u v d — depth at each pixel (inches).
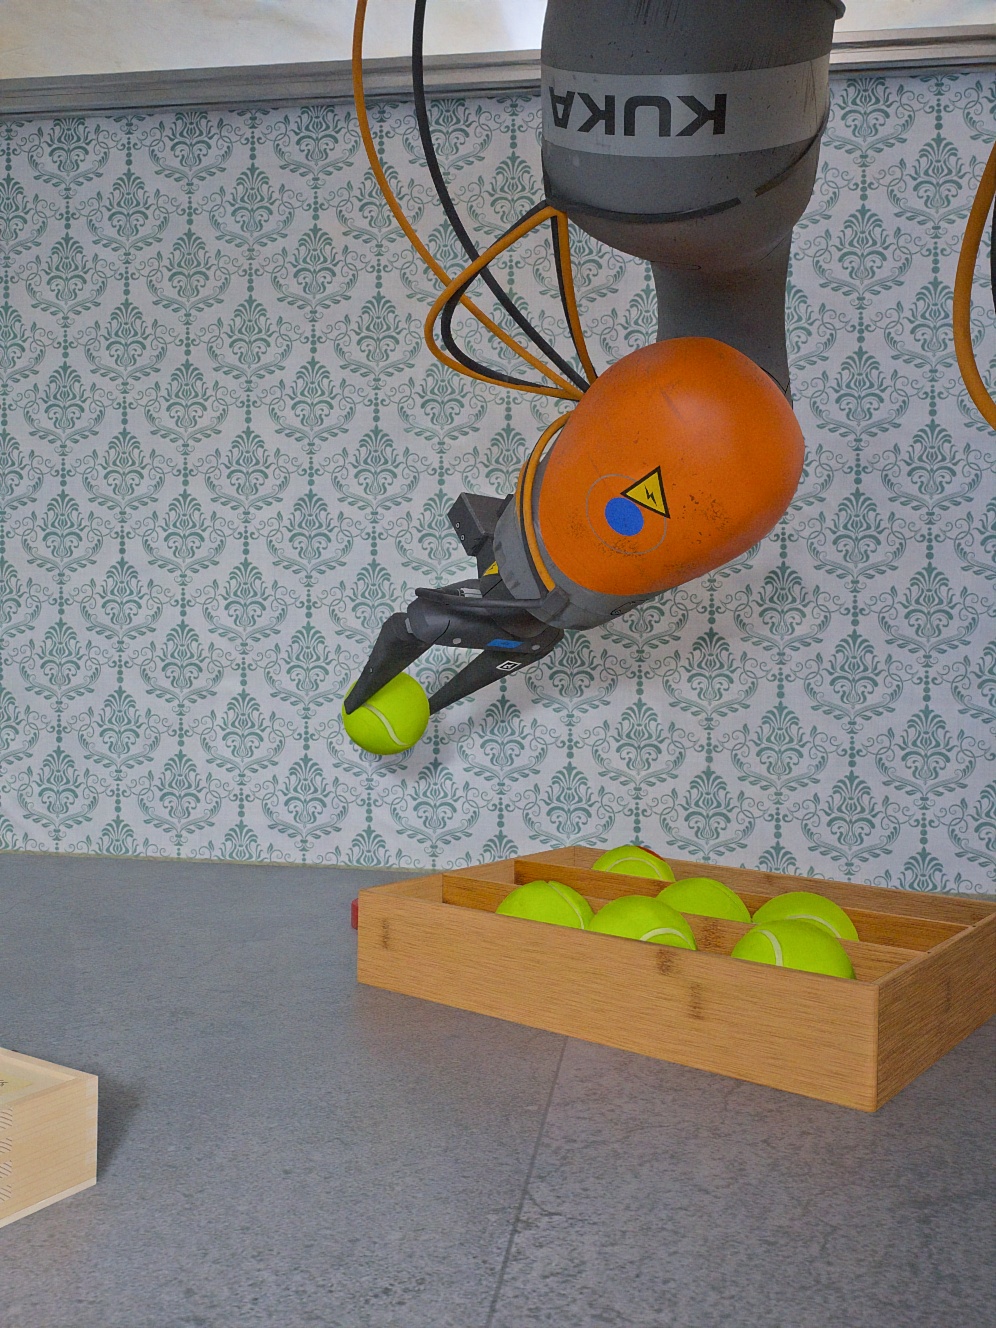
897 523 42.94
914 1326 14.93
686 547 25.03
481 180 45.11
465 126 45.19
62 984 29.42
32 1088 18.17
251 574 46.48
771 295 26.39
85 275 47.45
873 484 43.06
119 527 47.27
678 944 26.24
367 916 29.86
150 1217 17.42
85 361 47.46
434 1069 23.87
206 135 46.69
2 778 48.03
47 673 47.73
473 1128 20.93
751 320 26.90
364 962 29.91
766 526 25.22
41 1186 17.59
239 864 46.49
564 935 26.19
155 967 31.16
